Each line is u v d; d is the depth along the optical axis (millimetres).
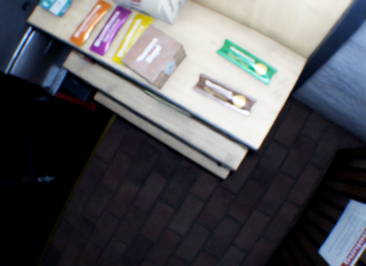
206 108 502
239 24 504
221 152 740
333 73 967
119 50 527
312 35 393
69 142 1682
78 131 1677
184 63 515
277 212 1459
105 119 1653
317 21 348
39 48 1032
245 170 1504
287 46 483
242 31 502
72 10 567
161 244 1544
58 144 1694
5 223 1737
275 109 483
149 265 1546
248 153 1508
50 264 1652
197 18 518
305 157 1456
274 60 489
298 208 1440
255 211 1478
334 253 802
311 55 438
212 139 746
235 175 1510
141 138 1609
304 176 1449
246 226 1479
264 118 485
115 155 1633
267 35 490
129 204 1591
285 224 1445
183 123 761
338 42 333
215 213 1512
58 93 1264
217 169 1034
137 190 1590
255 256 1456
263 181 1483
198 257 1505
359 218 782
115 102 1117
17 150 1530
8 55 923
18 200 1724
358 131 1322
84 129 1671
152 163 1587
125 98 793
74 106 1694
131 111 1103
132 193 1593
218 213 1509
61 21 570
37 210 1692
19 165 1520
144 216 1572
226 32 507
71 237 1638
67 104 1704
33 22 586
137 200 1585
